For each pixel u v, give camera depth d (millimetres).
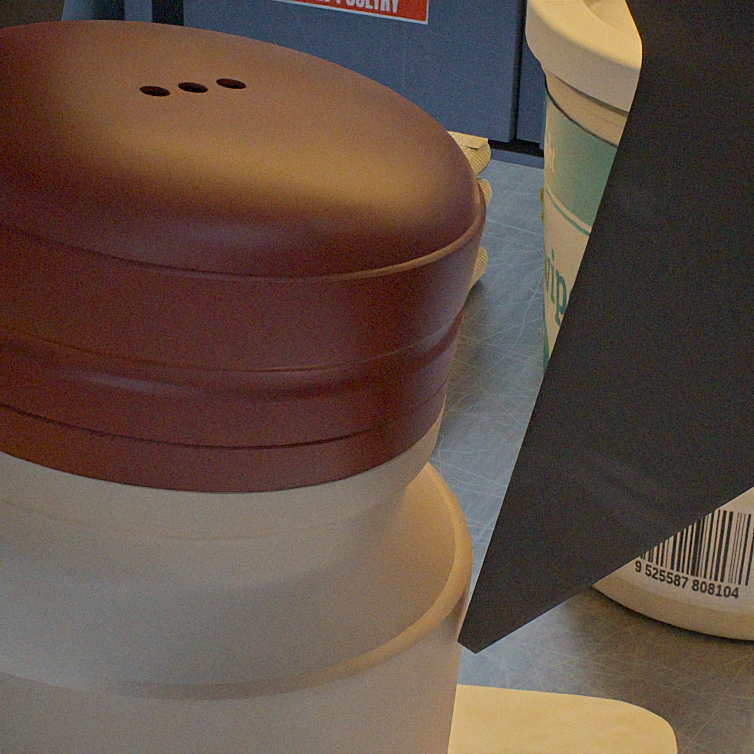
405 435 118
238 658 114
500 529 114
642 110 83
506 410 475
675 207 86
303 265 106
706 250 87
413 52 2258
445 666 127
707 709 373
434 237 113
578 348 98
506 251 556
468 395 481
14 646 112
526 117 2255
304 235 107
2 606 113
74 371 107
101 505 110
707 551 382
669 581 390
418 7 2230
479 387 484
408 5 2234
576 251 376
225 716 113
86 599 113
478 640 126
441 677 127
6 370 108
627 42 348
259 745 115
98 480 109
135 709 111
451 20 2220
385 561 123
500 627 123
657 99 82
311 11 2289
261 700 114
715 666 385
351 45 2287
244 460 110
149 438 108
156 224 104
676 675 382
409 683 122
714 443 96
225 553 114
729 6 68
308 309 107
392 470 118
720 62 73
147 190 105
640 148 85
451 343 120
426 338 116
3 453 110
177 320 105
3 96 113
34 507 111
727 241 86
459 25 2219
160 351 106
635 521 105
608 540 108
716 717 371
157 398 107
